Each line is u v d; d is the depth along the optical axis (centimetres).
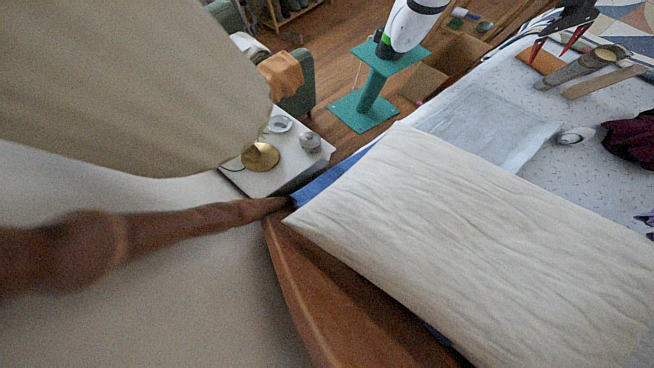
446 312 22.3
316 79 132.4
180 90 11.9
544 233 23.8
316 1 140.9
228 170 52.7
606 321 20.3
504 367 21.2
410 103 122.8
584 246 23.1
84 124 10.6
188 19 11.2
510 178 27.5
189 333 14.0
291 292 19.7
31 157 17.5
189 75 12.1
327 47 139.3
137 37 9.3
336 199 29.3
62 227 8.7
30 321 9.5
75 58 8.1
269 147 52.1
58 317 10.3
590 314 20.3
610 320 20.3
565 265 22.1
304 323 17.1
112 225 9.7
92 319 11.1
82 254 8.5
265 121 20.7
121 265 10.5
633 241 24.3
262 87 20.4
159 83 10.9
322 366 14.7
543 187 48.9
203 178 43.2
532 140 51.0
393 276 23.6
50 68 8.0
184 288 16.8
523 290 21.8
